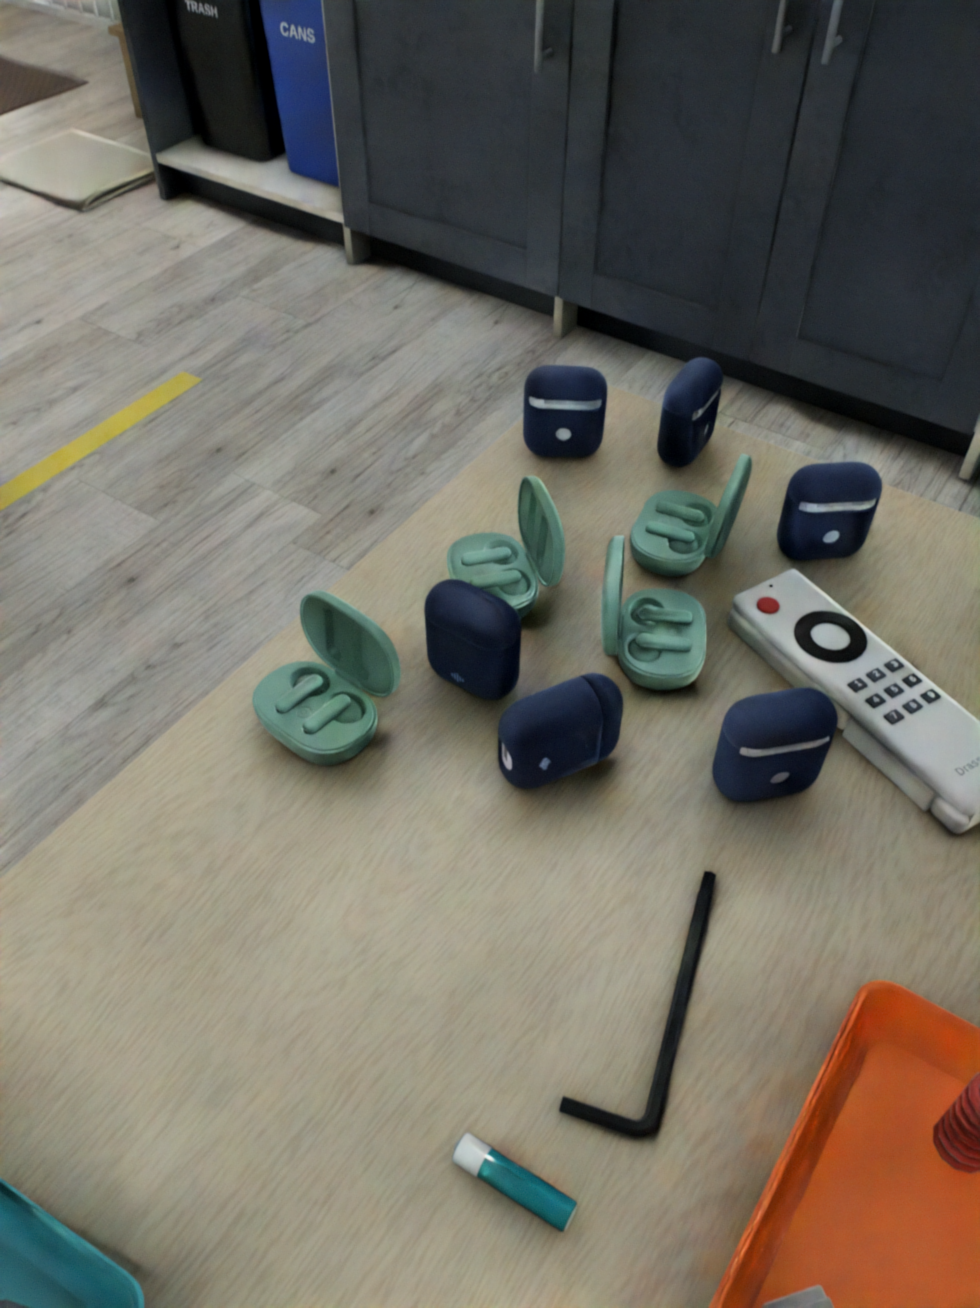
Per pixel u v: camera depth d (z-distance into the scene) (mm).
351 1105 385
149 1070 393
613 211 1887
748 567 580
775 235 1739
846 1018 385
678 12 1623
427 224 2127
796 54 1557
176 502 1786
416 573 576
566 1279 347
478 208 2045
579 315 2152
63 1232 336
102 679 1517
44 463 1856
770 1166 371
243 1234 356
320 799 476
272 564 1682
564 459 645
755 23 1571
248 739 499
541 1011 409
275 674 501
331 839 461
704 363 613
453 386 2021
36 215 2501
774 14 1542
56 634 1578
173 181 2549
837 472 544
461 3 1812
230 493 1802
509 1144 376
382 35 1935
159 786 480
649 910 438
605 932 432
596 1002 411
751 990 415
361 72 2008
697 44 1635
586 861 454
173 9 2300
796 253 1737
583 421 618
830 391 1941
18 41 3303
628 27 1678
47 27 3391
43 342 2124
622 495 621
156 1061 396
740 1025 405
